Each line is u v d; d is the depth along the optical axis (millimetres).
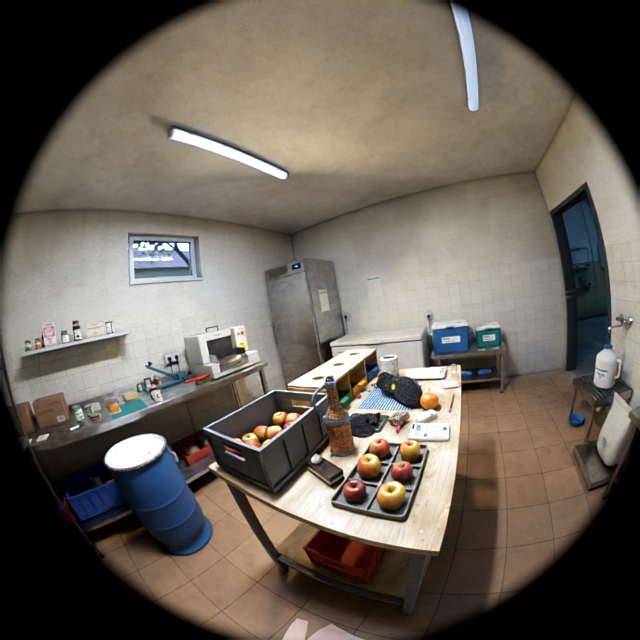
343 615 420
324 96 1054
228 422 760
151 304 1889
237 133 1251
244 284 3007
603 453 527
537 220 2014
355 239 3394
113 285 1537
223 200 2206
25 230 619
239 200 2314
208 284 2520
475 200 2426
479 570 468
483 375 2380
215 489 1475
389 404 1021
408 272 3068
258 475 567
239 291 2922
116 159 928
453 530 812
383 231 3158
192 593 439
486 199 2343
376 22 460
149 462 801
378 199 2996
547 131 1019
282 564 723
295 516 453
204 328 2419
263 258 3363
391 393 1139
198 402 2199
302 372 3179
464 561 569
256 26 429
